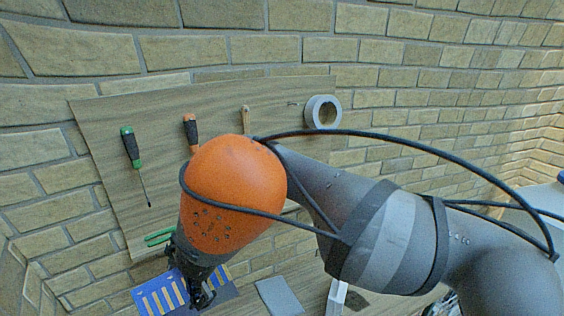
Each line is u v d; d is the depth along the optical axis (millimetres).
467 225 335
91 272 817
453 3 836
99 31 495
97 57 512
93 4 471
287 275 1272
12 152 532
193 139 676
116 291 915
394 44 826
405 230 292
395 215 292
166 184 760
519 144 1721
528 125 1620
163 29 538
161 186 755
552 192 1481
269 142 346
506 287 299
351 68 814
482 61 1066
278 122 809
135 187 715
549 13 1098
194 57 597
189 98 637
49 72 492
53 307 751
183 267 448
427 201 316
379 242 297
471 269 352
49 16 458
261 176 277
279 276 1260
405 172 1307
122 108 574
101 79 538
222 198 283
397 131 1101
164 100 610
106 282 870
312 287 1224
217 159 264
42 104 513
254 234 341
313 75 755
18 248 648
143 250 766
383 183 307
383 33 784
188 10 536
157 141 667
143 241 796
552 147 1805
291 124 835
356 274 328
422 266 306
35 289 674
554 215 282
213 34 587
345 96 878
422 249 298
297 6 630
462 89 1120
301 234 1224
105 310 933
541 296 277
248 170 270
